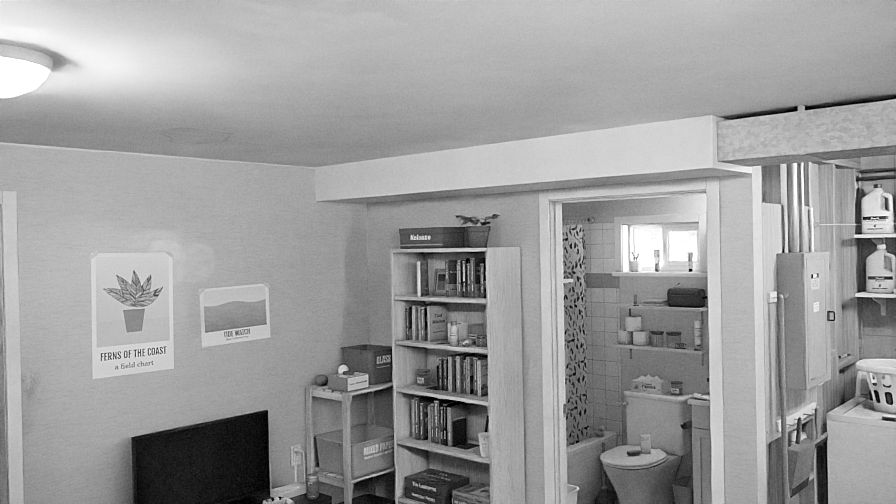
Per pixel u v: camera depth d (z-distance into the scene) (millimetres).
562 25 1696
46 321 3412
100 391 3586
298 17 1599
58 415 3446
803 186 3591
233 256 4120
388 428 4625
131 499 3691
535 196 3979
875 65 2154
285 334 4365
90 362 3553
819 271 3522
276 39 1763
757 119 2867
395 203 4663
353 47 1846
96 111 2613
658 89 2429
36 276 3383
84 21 1598
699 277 5227
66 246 3479
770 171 3566
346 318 4702
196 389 3950
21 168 3343
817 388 4138
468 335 4259
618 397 5647
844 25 1743
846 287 4483
